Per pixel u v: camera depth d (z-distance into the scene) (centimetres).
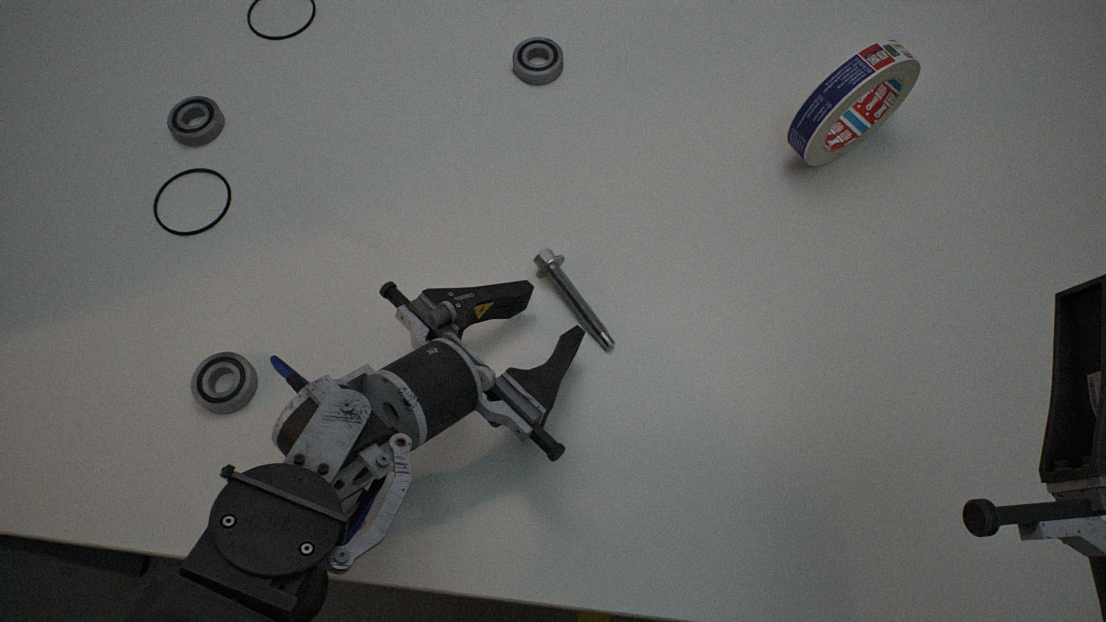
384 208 68.5
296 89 74.1
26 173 70.7
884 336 62.9
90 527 57.5
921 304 64.0
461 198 68.8
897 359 62.0
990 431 59.5
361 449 45.9
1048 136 70.7
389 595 128.2
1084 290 32.6
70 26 78.0
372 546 41.8
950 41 75.4
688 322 63.6
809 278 65.1
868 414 60.2
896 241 66.4
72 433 60.5
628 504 57.7
